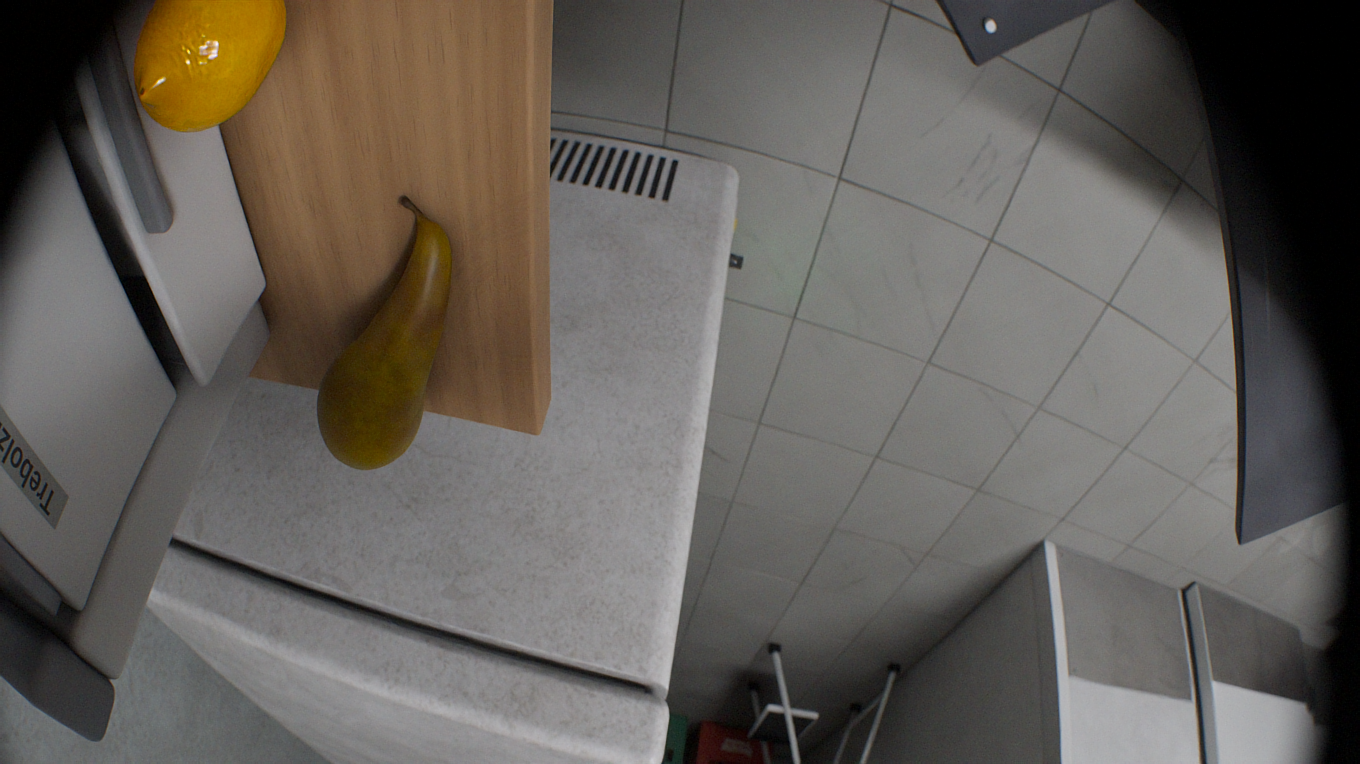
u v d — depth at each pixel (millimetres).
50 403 156
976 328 1104
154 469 235
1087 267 907
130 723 641
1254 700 1324
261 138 220
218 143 201
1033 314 1033
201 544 555
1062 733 1308
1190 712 1365
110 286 177
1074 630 1438
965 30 662
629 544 609
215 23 124
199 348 231
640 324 734
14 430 137
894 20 698
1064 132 732
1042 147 770
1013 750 1512
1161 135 645
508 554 591
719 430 1518
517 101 205
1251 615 1471
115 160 143
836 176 943
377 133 220
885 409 1343
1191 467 1169
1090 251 879
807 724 2350
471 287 285
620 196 845
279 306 310
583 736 527
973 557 1699
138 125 139
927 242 992
